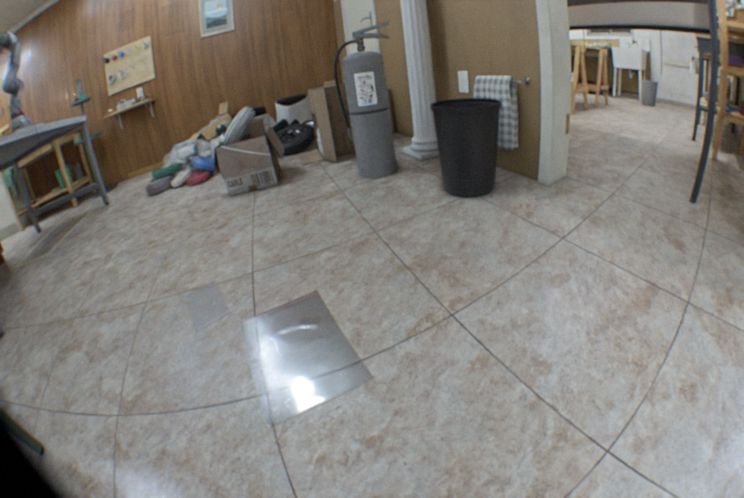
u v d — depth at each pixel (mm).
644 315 401
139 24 1753
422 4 1305
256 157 1295
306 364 433
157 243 856
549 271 616
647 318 391
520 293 568
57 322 273
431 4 1391
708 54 1206
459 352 448
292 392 367
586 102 2590
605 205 849
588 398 289
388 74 2113
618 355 344
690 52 2456
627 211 783
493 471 218
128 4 1569
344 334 511
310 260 769
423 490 202
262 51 2694
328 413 334
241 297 609
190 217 1091
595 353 368
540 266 640
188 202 1280
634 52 3052
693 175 909
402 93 1994
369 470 236
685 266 470
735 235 467
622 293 481
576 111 2572
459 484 206
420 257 748
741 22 590
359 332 516
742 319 236
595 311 462
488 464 231
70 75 1312
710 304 330
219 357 416
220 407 302
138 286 584
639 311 416
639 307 426
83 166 1684
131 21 1674
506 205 963
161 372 328
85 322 350
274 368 415
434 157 1555
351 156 1754
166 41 2028
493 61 1150
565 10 862
